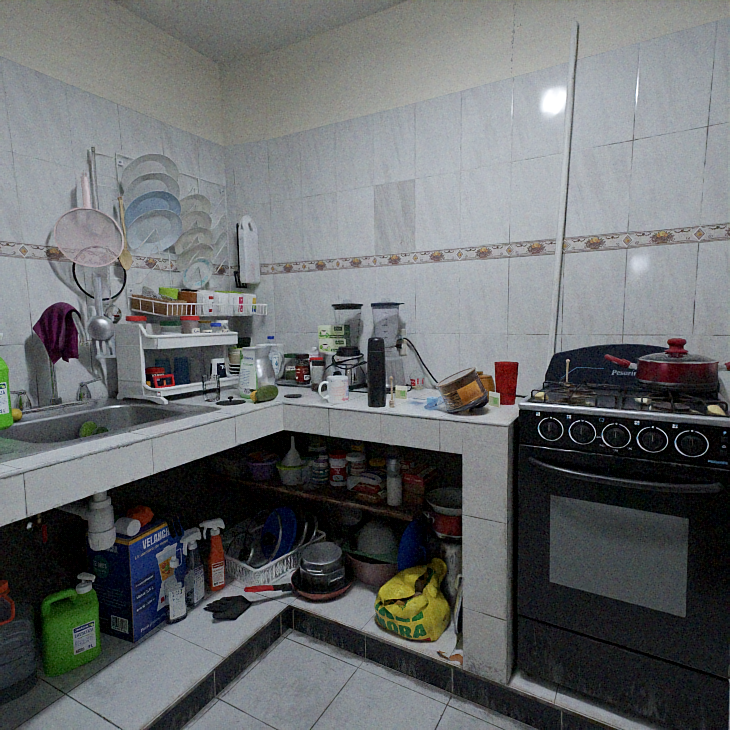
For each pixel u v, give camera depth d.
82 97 1.892
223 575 2.054
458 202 1.970
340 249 2.270
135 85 2.077
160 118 2.182
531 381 1.898
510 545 1.506
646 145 1.641
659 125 1.619
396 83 2.052
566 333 1.818
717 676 1.285
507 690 1.516
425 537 2.104
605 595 1.388
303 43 2.256
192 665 1.626
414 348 2.105
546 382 1.675
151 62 2.139
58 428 1.651
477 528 1.508
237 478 2.380
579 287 1.781
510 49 1.820
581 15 1.699
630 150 1.664
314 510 2.507
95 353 1.889
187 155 2.311
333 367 2.124
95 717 1.439
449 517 1.886
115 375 2.037
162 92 2.188
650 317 1.682
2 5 1.670
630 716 1.411
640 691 1.369
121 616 1.756
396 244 2.125
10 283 1.701
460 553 1.885
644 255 1.673
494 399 1.680
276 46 2.309
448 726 1.492
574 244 1.775
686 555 1.298
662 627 1.322
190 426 1.474
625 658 1.378
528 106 1.807
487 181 1.905
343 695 1.612
